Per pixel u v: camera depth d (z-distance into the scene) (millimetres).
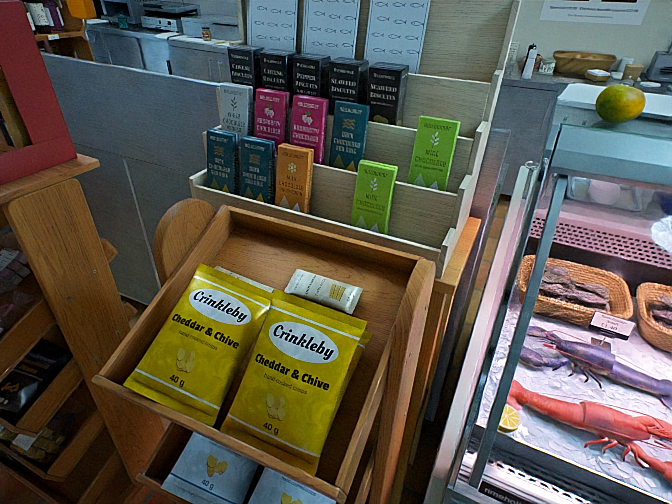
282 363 551
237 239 825
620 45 2864
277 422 543
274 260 784
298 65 866
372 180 812
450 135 772
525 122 2791
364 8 862
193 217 736
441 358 1335
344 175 858
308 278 728
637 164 748
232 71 941
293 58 864
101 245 1030
